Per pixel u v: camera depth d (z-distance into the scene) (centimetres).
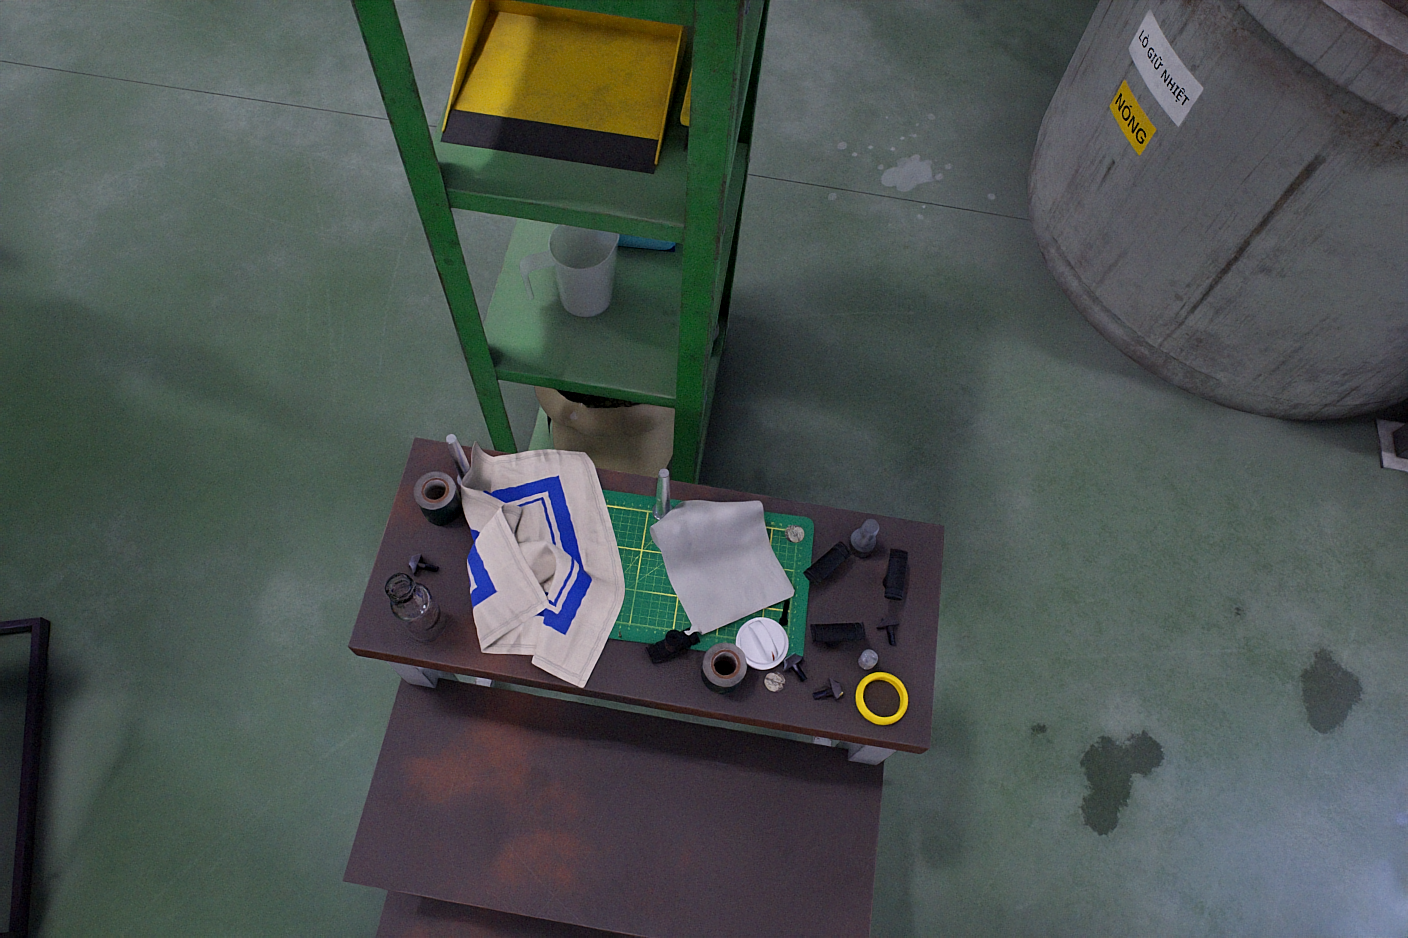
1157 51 173.0
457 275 119.5
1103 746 180.5
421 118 95.8
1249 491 204.2
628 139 108.8
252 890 164.1
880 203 232.5
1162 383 214.6
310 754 173.9
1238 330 191.3
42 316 209.7
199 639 181.7
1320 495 204.6
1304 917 169.3
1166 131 176.6
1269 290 180.1
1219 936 167.4
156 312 211.3
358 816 169.9
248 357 207.6
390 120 96.8
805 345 214.7
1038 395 211.9
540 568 113.2
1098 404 211.6
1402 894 171.6
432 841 124.2
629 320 144.4
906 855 171.0
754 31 117.9
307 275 217.0
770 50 252.5
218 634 182.2
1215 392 210.1
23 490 192.7
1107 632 189.8
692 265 110.2
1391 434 210.7
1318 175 158.1
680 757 130.0
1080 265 212.9
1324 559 198.4
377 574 114.0
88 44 243.8
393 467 198.2
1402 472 207.8
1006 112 247.0
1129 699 184.4
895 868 170.0
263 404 203.0
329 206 225.3
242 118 235.5
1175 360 208.6
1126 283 203.0
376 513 193.8
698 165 95.6
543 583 114.3
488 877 122.7
